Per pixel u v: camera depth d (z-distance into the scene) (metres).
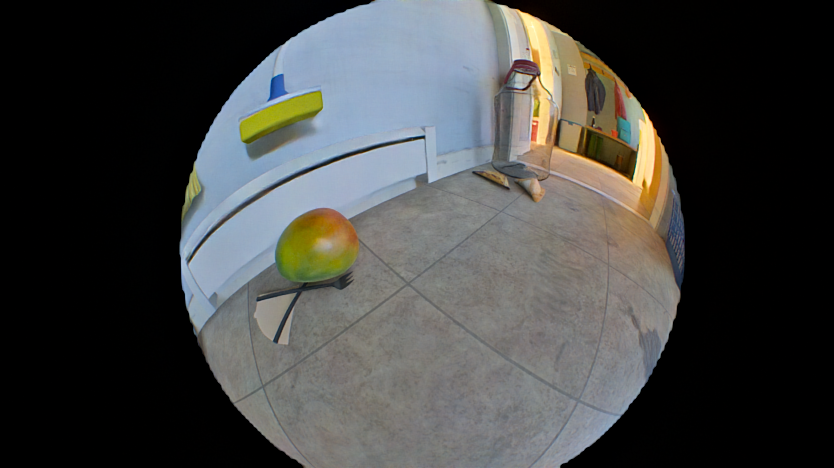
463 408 0.140
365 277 0.292
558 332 0.193
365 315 0.237
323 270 0.237
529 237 0.353
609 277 0.245
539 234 0.360
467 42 0.367
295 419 0.102
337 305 0.249
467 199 0.494
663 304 0.136
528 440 0.093
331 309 0.242
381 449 0.099
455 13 0.226
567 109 1.646
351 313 0.239
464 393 0.154
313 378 0.157
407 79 0.356
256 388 0.113
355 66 0.248
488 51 0.447
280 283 0.280
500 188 0.557
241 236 0.209
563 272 0.273
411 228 0.395
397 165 0.420
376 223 0.420
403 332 0.217
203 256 0.133
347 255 0.258
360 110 0.332
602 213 0.442
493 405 0.138
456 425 0.125
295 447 0.060
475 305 0.243
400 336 0.213
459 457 0.092
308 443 0.079
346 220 0.272
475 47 0.401
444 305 0.247
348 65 0.235
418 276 0.290
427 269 0.301
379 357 0.190
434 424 0.127
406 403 0.147
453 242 0.352
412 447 0.104
